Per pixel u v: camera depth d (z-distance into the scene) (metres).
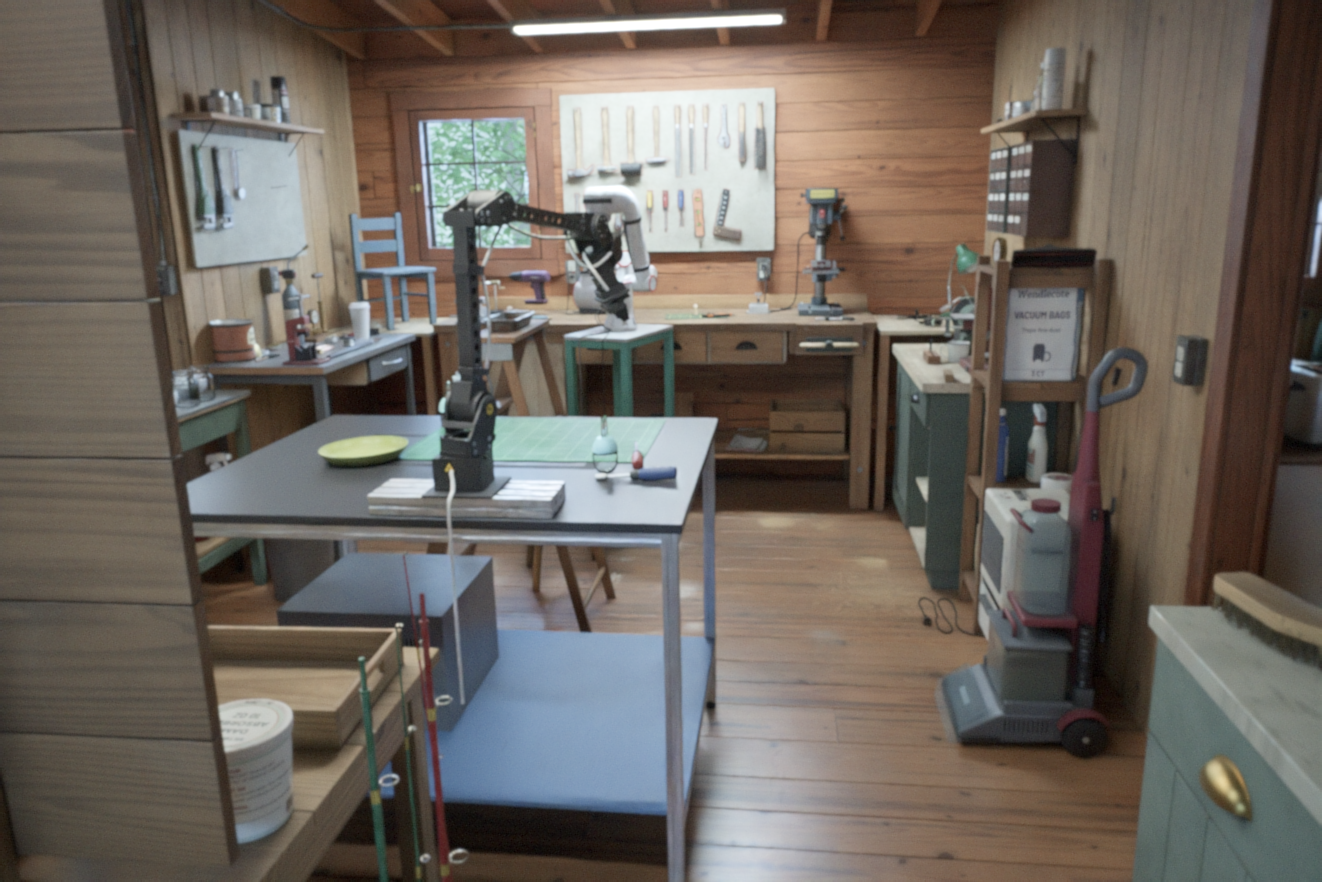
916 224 4.866
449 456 1.880
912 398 3.718
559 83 4.907
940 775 2.493
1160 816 1.305
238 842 1.098
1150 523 2.644
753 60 4.772
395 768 1.557
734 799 2.410
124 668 0.939
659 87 4.854
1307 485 2.311
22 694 0.960
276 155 4.262
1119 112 2.918
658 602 3.607
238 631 1.522
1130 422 2.802
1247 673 1.128
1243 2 2.137
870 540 4.214
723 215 4.925
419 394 5.395
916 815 2.334
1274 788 1.006
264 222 4.168
